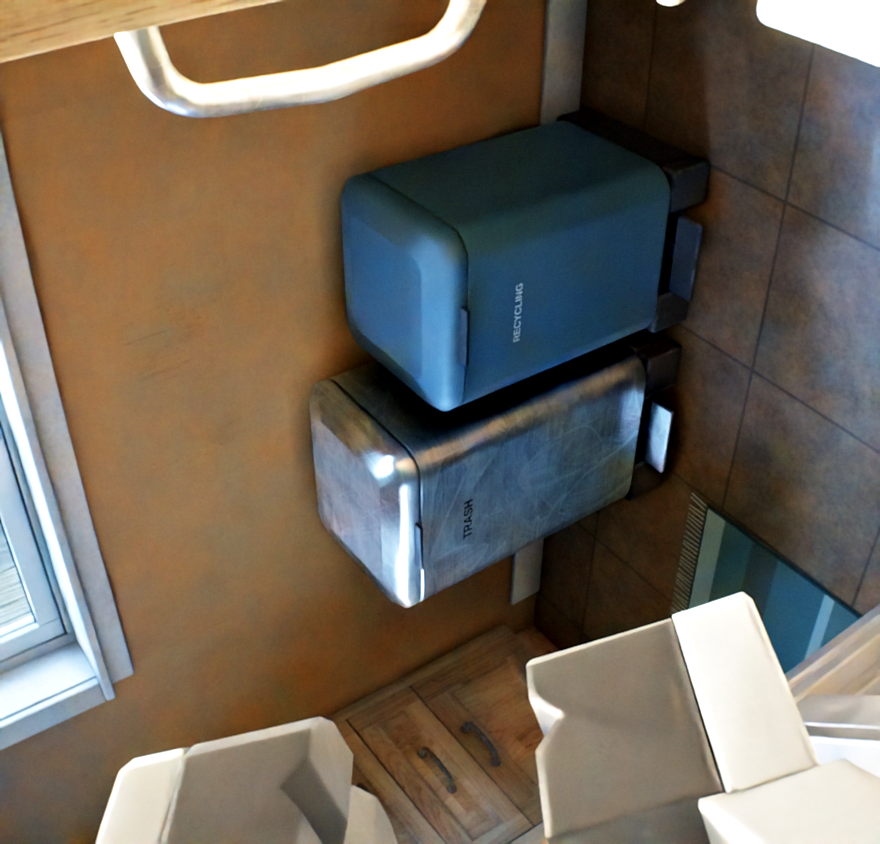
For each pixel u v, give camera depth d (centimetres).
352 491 173.7
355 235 158.8
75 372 153.4
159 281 154.2
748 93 152.5
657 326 177.4
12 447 164.6
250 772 6.5
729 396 179.9
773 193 155.8
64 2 24.5
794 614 184.1
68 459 158.9
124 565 178.0
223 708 212.7
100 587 175.6
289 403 181.8
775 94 148.4
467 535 175.3
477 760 226.2
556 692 6.3
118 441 164.4
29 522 177.0
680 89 163.5
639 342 185.2
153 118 140.3
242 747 6.8
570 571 243.4
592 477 188.6
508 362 159.3
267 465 186.1
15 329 142.6
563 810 5.4
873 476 158.8
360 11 150.4
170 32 135.2
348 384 174.0
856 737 53.4
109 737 197.1
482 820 214.4
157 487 173.7
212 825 6.2
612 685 6.1
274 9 142.3
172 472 174.1
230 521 187.5
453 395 155.9
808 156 147.7
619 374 179.7
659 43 163.4
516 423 169.3
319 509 191.4
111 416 161.3
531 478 177.8
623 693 6.0
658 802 5.2
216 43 139.9
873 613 70.8
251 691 215.2
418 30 158.0
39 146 132.6
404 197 151.0
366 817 7.3
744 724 5.5
